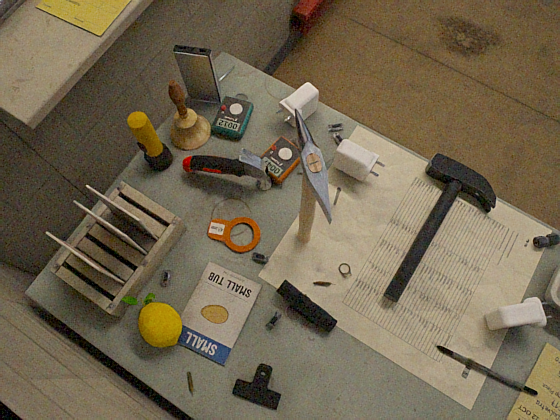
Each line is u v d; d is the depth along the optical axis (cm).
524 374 72.1
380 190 83.3
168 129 88.4
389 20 204.7
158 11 108.3
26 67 73.9
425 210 81.9
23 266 114.1
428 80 193.3
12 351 53.2
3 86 72.7
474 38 200.4
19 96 72.0
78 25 76.5
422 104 189.2
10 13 77.6
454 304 76.1
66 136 103.2
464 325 74.9
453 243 79.7
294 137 85.8
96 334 75.2
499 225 80.7
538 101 189.2
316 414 70.6
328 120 88.6
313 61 197.4
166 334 69.5
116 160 126.3
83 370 65.2
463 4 207.6
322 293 77.0
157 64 119.4
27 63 74.2
